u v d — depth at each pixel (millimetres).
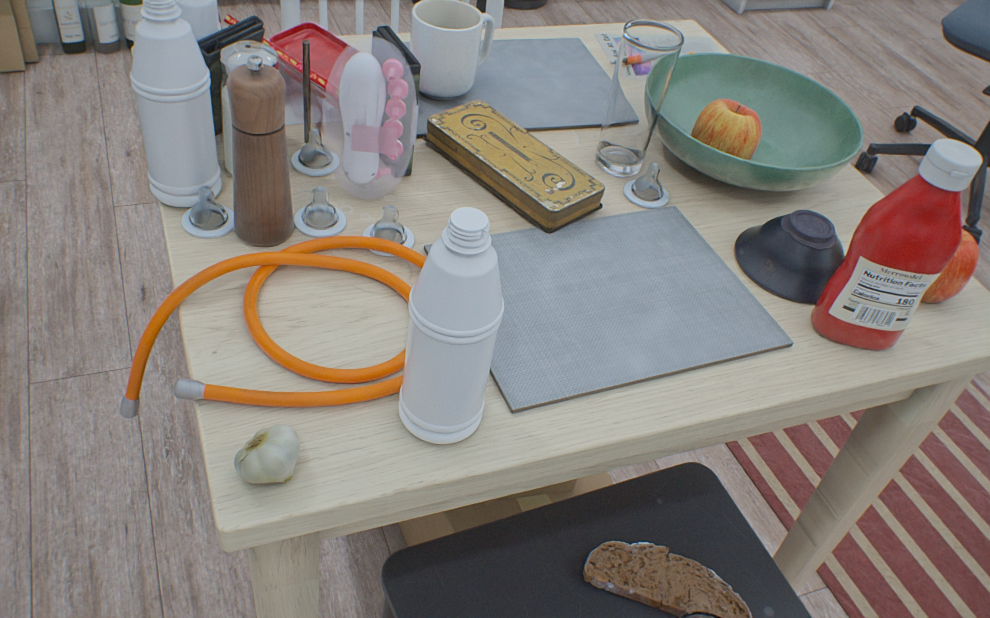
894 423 969
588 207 902
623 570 928
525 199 882
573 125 1037
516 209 898
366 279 802
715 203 967
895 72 3019
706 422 734
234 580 1361
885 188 2458
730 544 986
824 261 854
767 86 1088
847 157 936
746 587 949
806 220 874
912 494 1659
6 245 1829
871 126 2712
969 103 2920
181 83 754
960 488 1686
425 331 596
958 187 699
